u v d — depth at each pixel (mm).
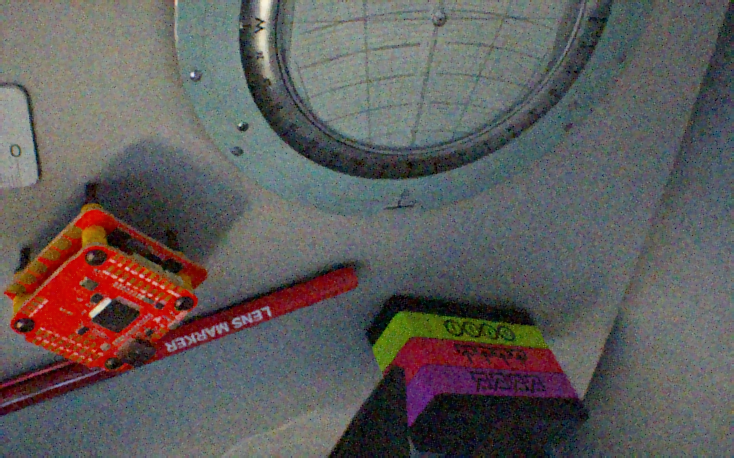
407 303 280
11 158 194
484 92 226
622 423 457
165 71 193
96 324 204
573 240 295
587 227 292
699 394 376
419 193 242
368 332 288
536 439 86
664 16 232
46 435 277
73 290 193
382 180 234
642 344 421
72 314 199
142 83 194
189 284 211
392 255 268
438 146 232
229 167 221
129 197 216
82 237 191
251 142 209
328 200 233
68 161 202
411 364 262
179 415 293
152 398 281
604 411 476
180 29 181
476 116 231
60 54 181
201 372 279
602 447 487
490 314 301
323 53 200
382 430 75
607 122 257
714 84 324
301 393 307
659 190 291
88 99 192
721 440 364
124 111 197
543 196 272
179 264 210
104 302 199
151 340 215
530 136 240
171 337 252
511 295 307
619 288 329
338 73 206
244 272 251
